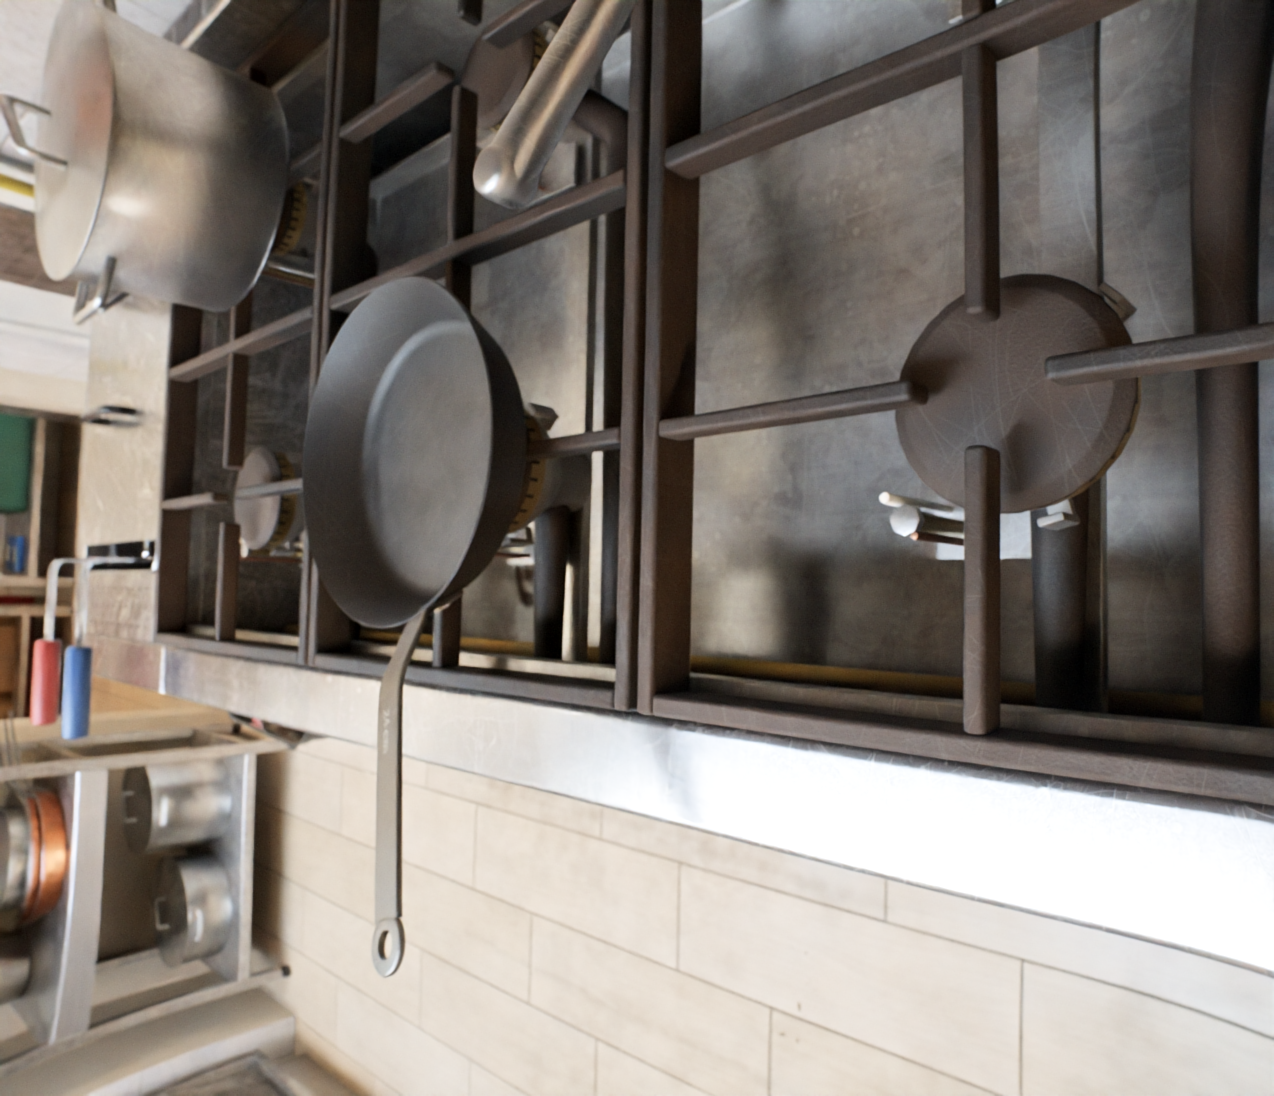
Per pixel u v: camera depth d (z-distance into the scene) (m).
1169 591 0.548
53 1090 2.296
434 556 0.627
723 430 0.469
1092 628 0.449
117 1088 2.302
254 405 1.117
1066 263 0.467
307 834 2.636
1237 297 0.387
